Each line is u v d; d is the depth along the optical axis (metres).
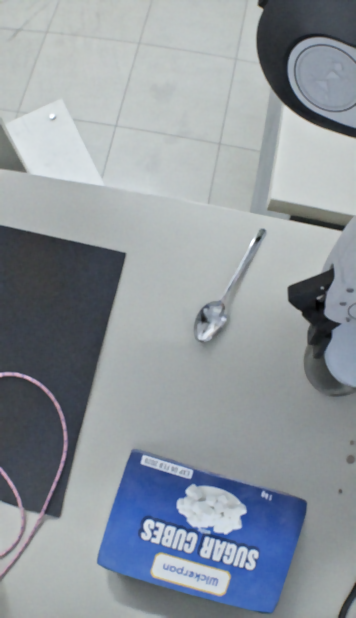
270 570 0.478
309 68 0.270
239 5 1.730
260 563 0.479
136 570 0.477
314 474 0.549
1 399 0.557
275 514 0.489
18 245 0.593
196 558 0.480
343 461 0.552
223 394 0.566
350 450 0.554
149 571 0.477
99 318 0.577
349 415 0.562
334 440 0.556
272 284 0.591
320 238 0.603
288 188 0.615
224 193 1.578
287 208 0.628
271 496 0.493
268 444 0.555
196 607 0.518
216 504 0.491
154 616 0.515
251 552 0.481
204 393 0.566
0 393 0.559
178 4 1.727
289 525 0.487
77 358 0.568
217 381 0.568
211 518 0.488
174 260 0.596
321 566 0.528
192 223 0.605
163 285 0.590
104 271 0.588
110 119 1.627
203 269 0.594
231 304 0.586
